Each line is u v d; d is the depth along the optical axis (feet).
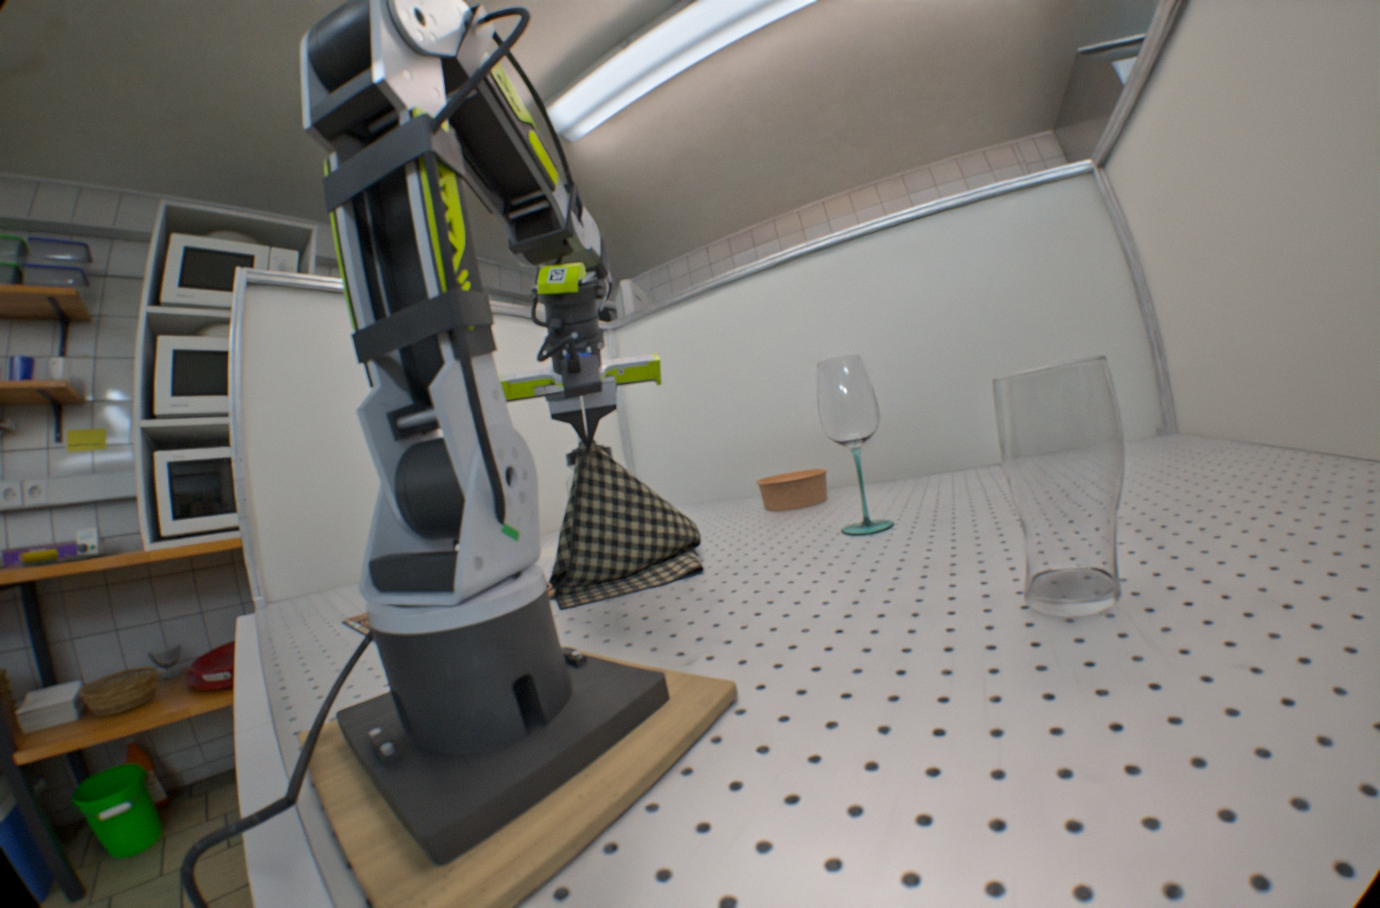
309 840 0.320
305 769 0.392
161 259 2.555
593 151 5.076
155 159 2.260
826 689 0.675
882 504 2.225
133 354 2.657
